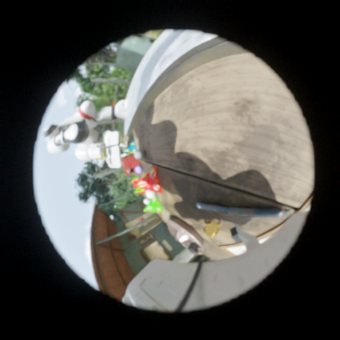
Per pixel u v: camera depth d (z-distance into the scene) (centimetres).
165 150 13.9
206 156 8.0
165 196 20.7
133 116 24.1
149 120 15.5
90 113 15.4
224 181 7.0
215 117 5.4
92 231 57.4
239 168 5.3
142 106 18.2
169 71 5.1
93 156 18.2
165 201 22.1
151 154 19.6
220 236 8.4
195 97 5.7
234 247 5.2
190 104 6.7
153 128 15.0
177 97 7.4
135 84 14.9
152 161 20.3
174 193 16.2
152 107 12.8
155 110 12.4
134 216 243.2
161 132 13.2
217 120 5.4
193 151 9.2
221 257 8.1
